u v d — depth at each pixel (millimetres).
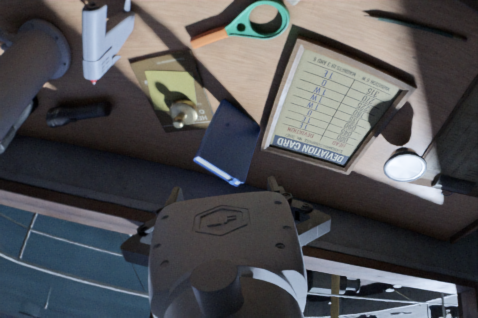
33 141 350
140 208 481
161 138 467
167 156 519
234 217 172
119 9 208
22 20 136
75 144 417
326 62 361
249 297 110
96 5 143
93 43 177
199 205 179
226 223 166
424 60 361
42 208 378
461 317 988
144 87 344
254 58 345
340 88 407
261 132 491
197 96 388
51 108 294
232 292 96
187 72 340
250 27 290
